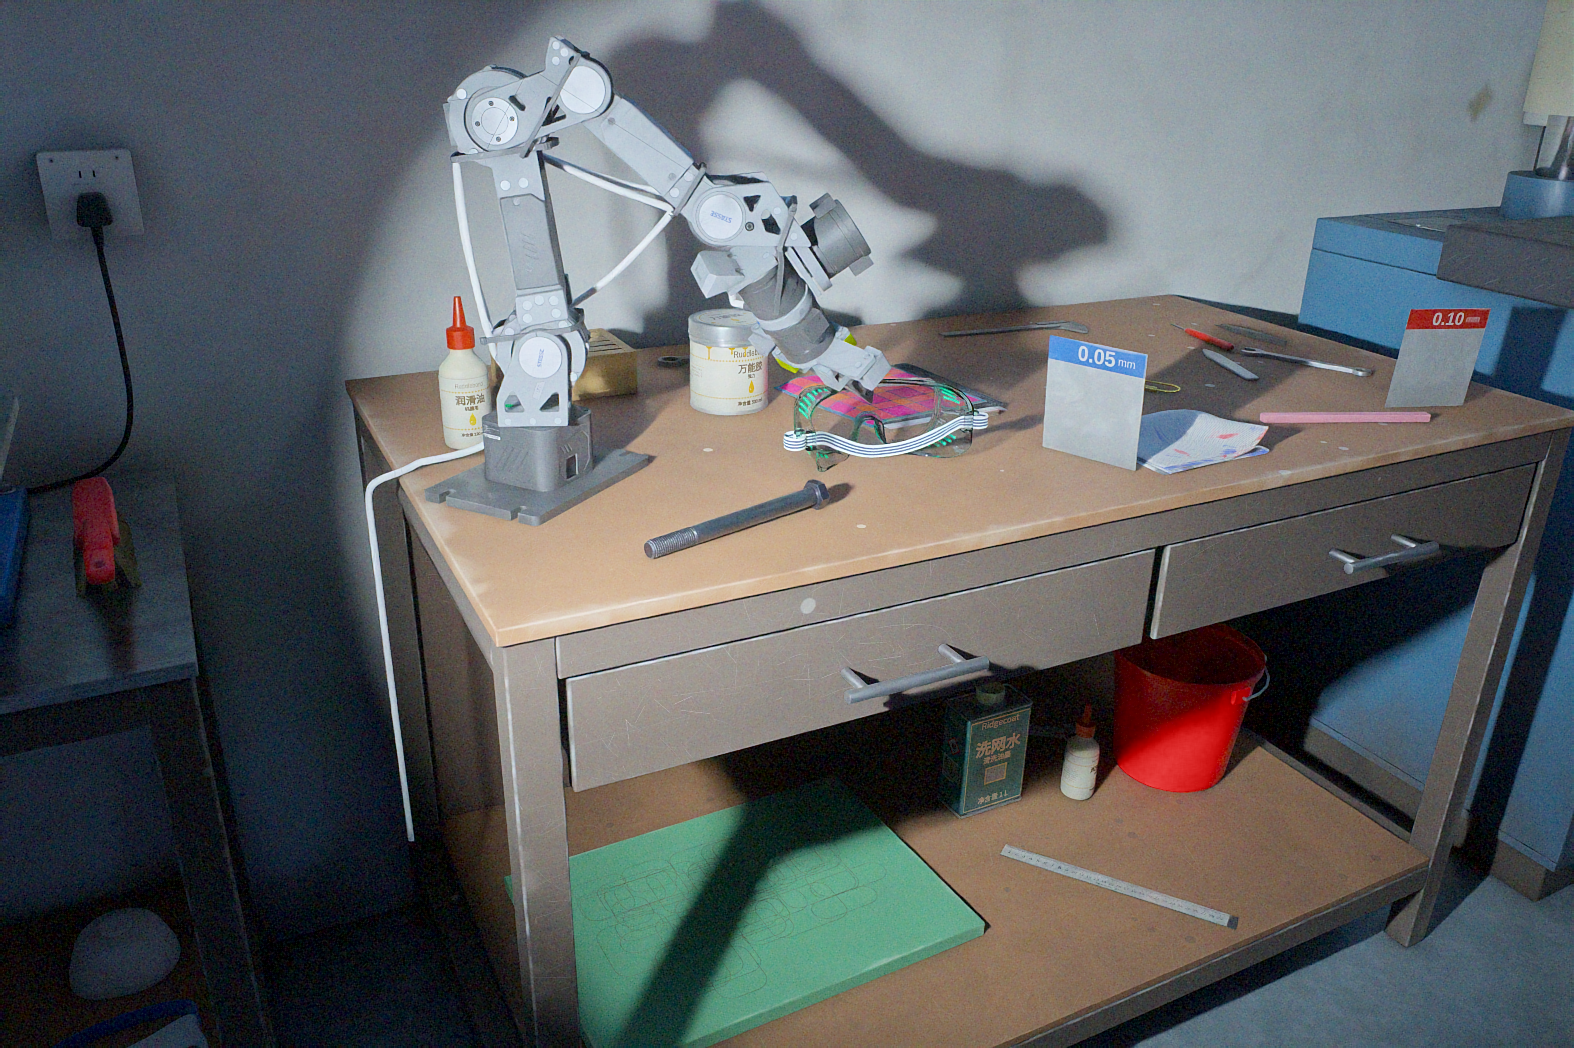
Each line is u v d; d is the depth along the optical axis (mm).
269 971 1632
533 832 947
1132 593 1174
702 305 1635
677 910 1503
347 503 1509
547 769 932
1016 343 1659
